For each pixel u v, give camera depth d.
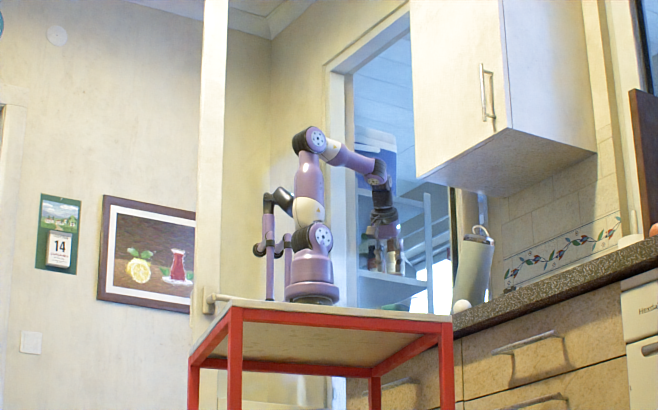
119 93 4.624
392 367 2.587
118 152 4.543
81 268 4.312
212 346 2.389
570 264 3.151
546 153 3.131
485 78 3.088
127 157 4.558
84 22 4.633
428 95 3.320
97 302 4.305
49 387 4.103
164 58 4.788
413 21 3.460
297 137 2.583
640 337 2.071
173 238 4.549
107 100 4.585
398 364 2.559
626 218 3.019
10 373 4.040
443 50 3.290
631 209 3.019
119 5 4.747
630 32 3.101
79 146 4.458
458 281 2.760
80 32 4.610
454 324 2.538
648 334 2.054
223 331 2.270
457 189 3.554
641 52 3.089
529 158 3.164
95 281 4.327
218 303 3.005
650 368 2.036
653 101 2.274
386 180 2.727
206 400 2.903
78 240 4.336
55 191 4.348
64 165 4.400
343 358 2.600
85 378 4.188
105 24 4.684
